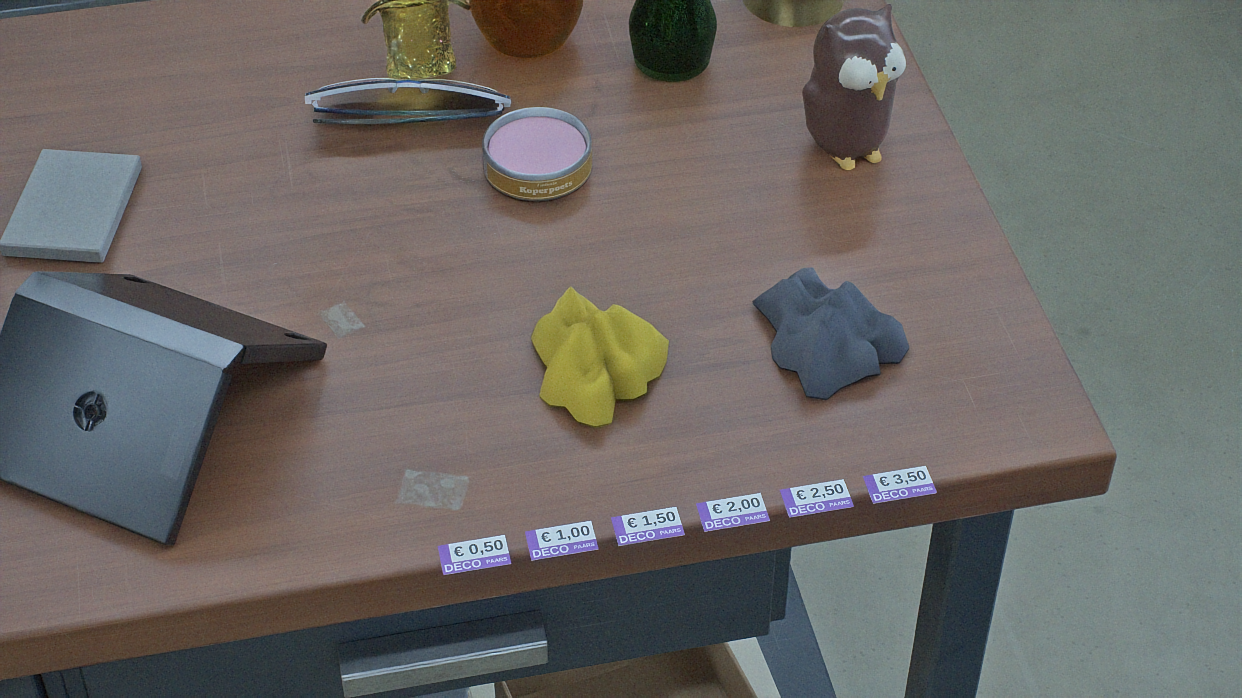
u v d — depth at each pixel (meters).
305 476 1.269
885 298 1.380
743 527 1.256
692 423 1.301
